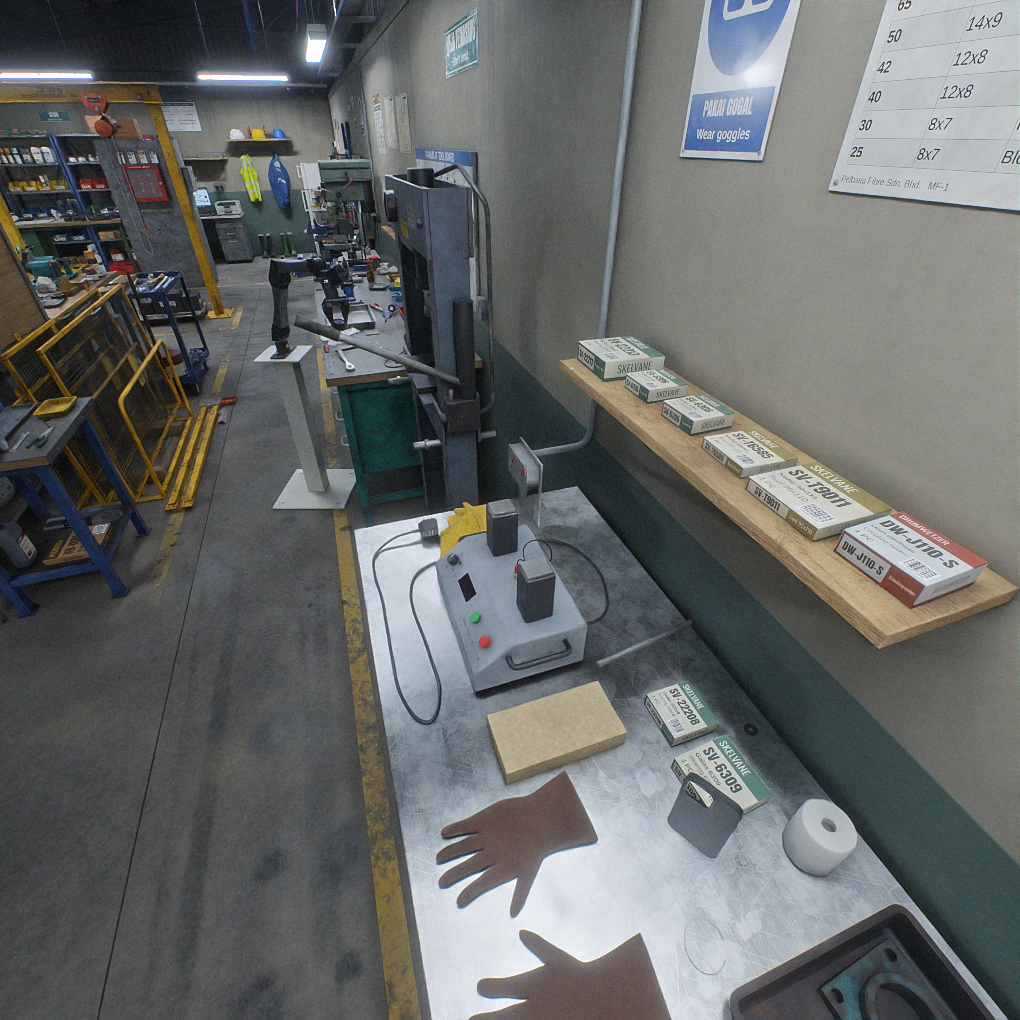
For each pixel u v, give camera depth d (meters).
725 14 0.757
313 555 2.610
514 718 0.924
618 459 1.348
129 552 2.629
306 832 1.563
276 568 2.531
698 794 0.822
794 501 0.636
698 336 0.960
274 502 2.991
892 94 0.567
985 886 0.637
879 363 0.645
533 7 1.311
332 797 1.648
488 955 0.683
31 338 2.515
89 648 2.130
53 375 2.384
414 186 1.279
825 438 0.741
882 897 0.732
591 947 0.689
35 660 2.079
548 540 1.388
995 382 0.531
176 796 1.648
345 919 1.386
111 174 6.416
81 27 14.177
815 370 0.735
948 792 0.662
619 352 1.022
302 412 2.746
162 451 3.484
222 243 8.557
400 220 1.575
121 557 2.598
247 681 2.002
